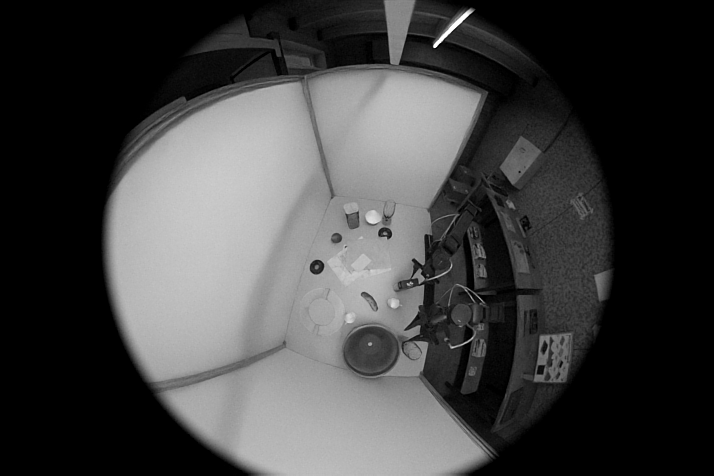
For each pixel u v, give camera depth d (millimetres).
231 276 281
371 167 748
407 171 711
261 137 278
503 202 903
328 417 163
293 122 383
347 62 844
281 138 364
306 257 797
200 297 167
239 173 255
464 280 1397
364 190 947
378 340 561
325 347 555
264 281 438
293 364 409
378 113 436
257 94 173
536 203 570
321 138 603
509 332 636
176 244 112
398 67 215
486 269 1161
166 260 86
